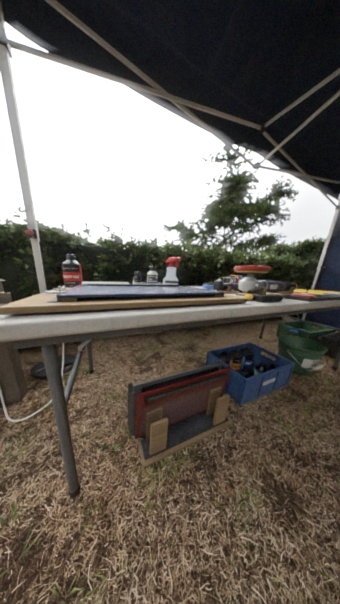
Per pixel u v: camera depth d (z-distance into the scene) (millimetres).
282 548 359
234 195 9543
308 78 911
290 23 710
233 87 903
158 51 770
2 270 1064
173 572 325
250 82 888
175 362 1116
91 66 728
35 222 768
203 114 996
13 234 1018
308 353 950
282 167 1354
